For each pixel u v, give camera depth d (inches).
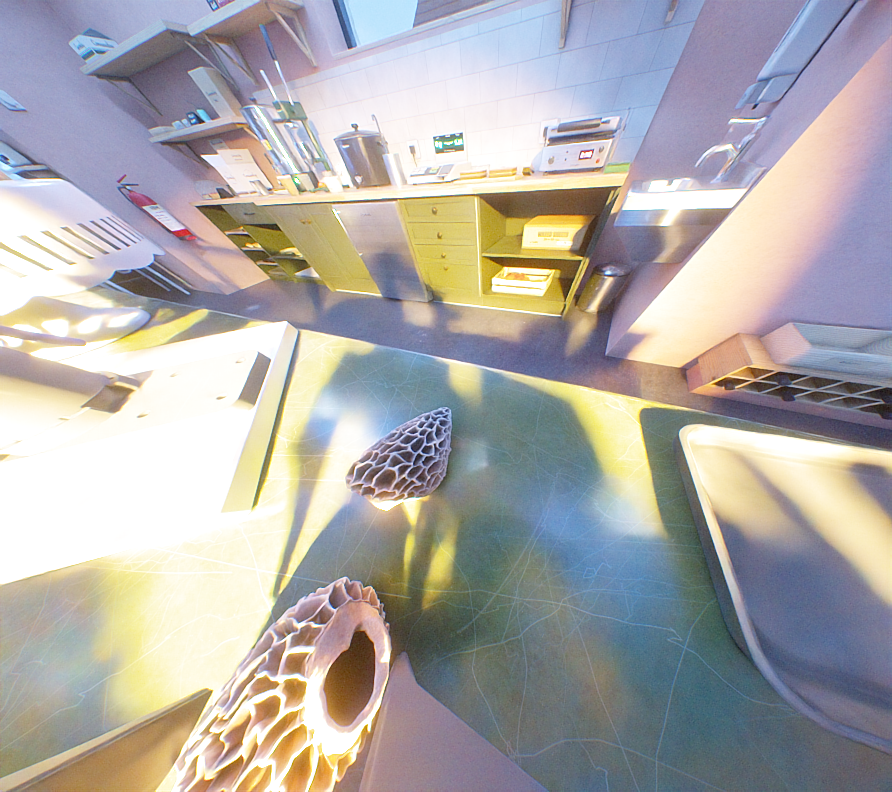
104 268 6.57
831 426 36.05
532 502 3.52
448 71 41.40
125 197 68.62
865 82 16.68
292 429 4.91
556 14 33.22
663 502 3.37
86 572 3.37
